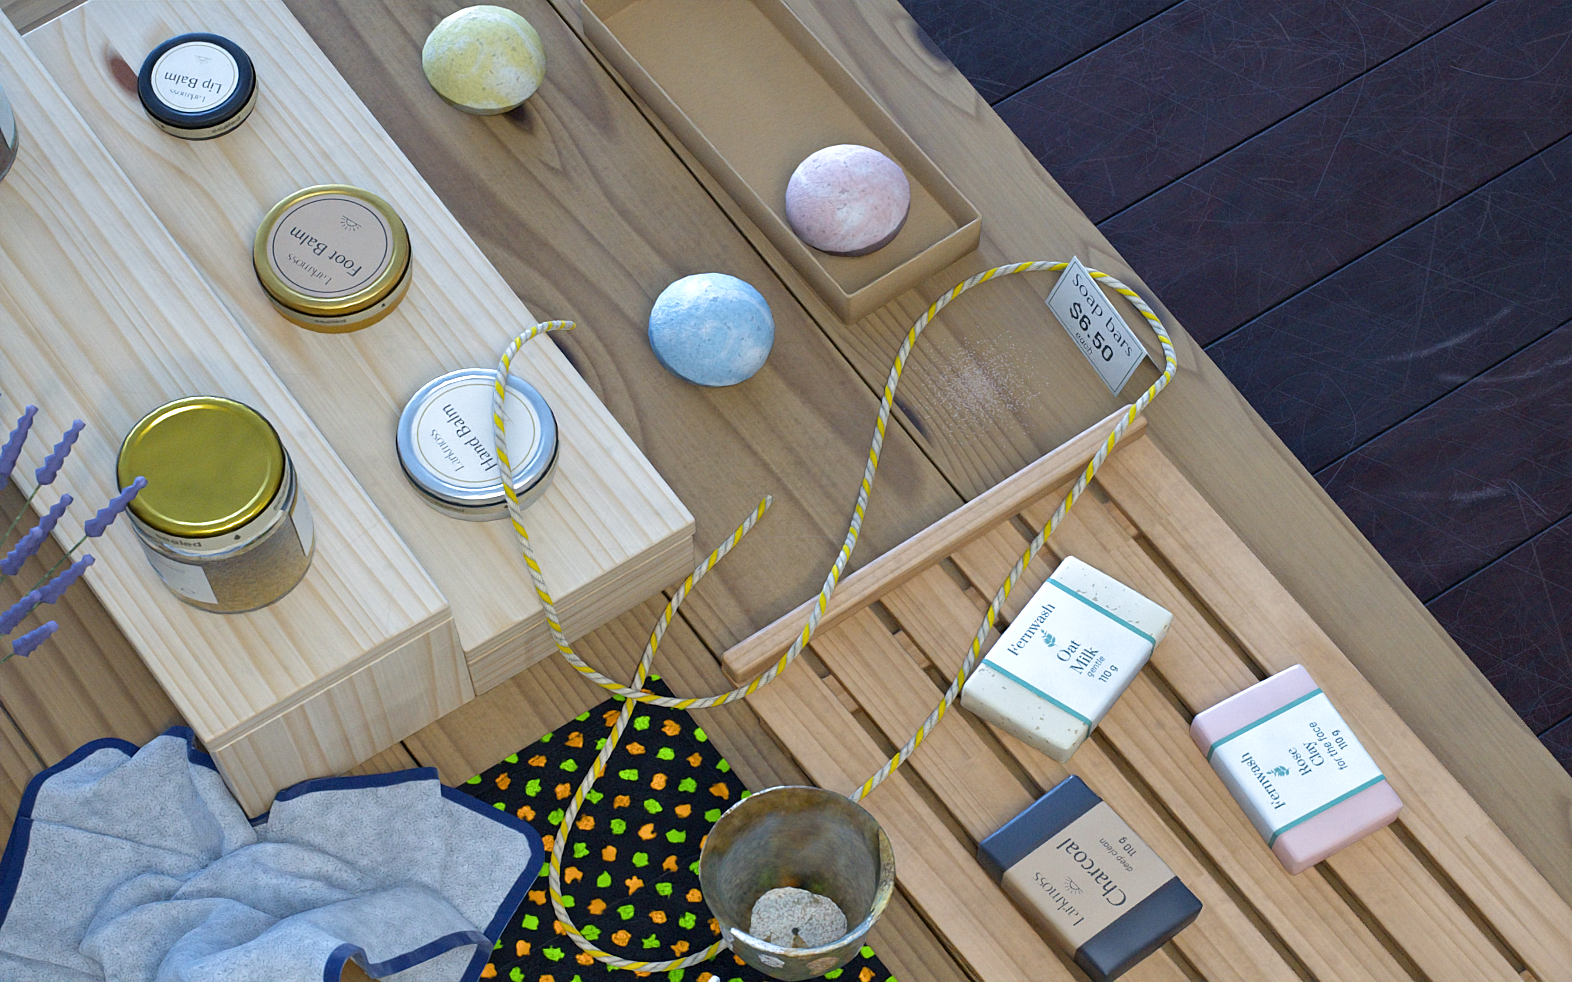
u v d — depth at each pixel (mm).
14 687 1760
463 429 1702
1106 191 2795
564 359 1751
